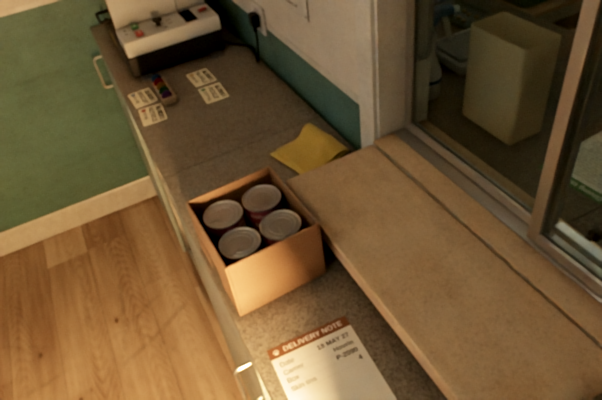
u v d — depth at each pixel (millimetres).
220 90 1551
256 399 1059
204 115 1459
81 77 2165
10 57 2004
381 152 1120
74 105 2216
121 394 1839
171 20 1686
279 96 1485
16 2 1912
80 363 1956
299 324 907
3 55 1990
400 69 1066
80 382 1896
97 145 2363
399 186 1032
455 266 868
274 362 857
